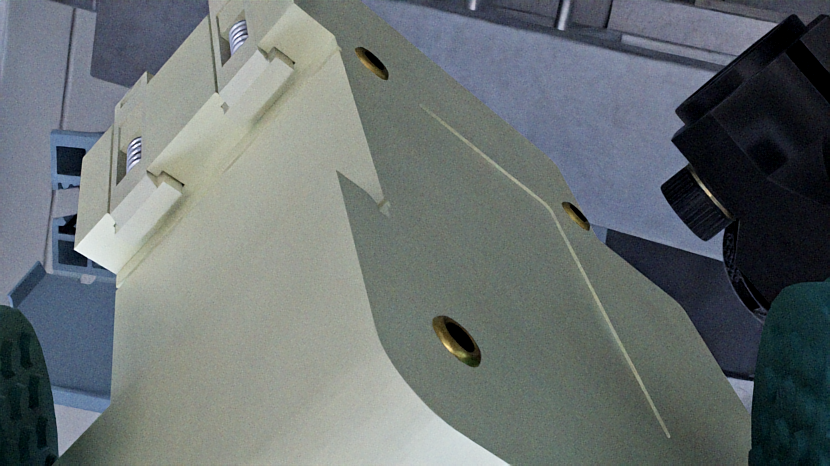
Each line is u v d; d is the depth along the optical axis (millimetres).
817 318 93
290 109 124
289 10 123
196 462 86
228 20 137
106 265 135
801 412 96
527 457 81
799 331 98
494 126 152
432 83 143
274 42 125
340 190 93
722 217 253
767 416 106
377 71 126
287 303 89
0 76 384
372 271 85
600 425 97
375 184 101
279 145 121
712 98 242
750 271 257
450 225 107
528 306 108
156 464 91
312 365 82
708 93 242
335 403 78
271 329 89
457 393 80
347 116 113
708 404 128
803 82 233
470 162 130
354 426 77
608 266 141
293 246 93
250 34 129
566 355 105
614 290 135
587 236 145
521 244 121
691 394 126
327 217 92
